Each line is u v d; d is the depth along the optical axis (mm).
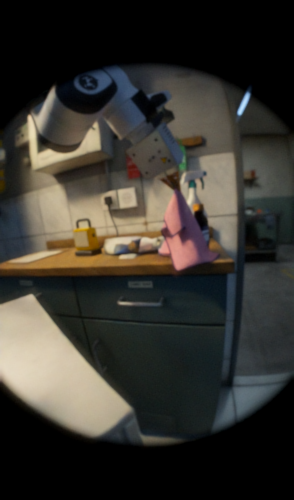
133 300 481
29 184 917
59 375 186
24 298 426
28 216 970
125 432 140
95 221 867
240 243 714
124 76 252
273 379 853
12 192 963
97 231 878
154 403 574
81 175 826
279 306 1582
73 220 897
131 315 496
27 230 997
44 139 289
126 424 137
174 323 476
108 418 134
